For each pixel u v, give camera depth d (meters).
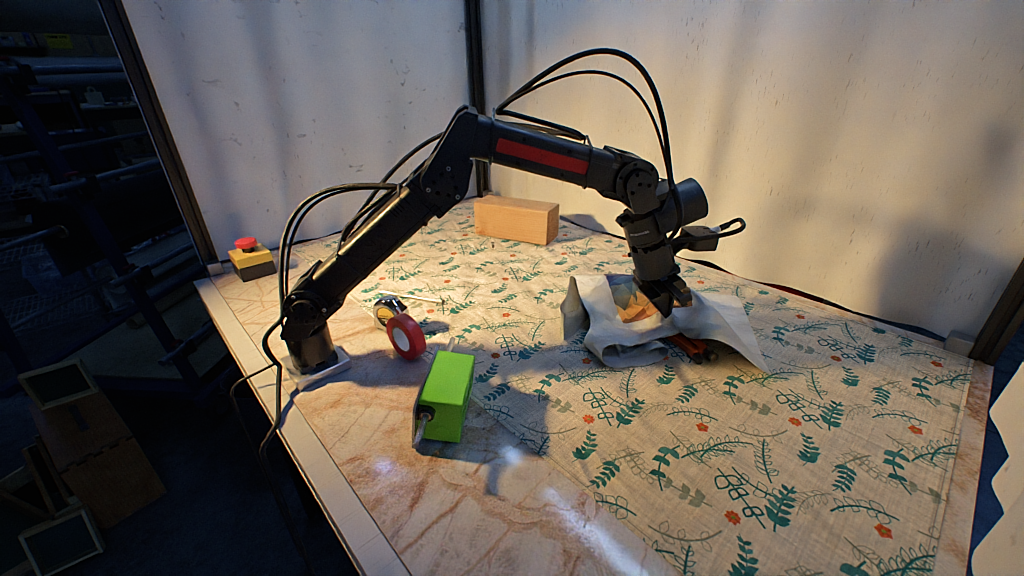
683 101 0.905
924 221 0.689
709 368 0.656
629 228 0.616
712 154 0.895
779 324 0.761
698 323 0.671
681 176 0.966
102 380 1.715
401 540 0.428
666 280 0.645
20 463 1.598
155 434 1.715
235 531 1.360
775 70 0.766
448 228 1.201
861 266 0.771
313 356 0.627
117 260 1.410
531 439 0.538
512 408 0.586
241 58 0.923
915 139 0.666
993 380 1.950
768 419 0.564
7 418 1.800
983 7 0.574
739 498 0.464
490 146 0.525
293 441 0.544
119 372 1.739
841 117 0.730
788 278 0.879
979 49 0.588
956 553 0.412
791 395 0.603
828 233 0.801
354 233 0.593
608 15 0.952
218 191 0.973
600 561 0.409
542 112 1.186
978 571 0.389
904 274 0.731
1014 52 0.569
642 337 0.691
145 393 1.670
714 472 0.493
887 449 0.519
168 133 0.844
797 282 0.870
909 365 0.658
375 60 1.115
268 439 0.548
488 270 0.963
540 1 1.071
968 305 0.686
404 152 1.247
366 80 1.112
